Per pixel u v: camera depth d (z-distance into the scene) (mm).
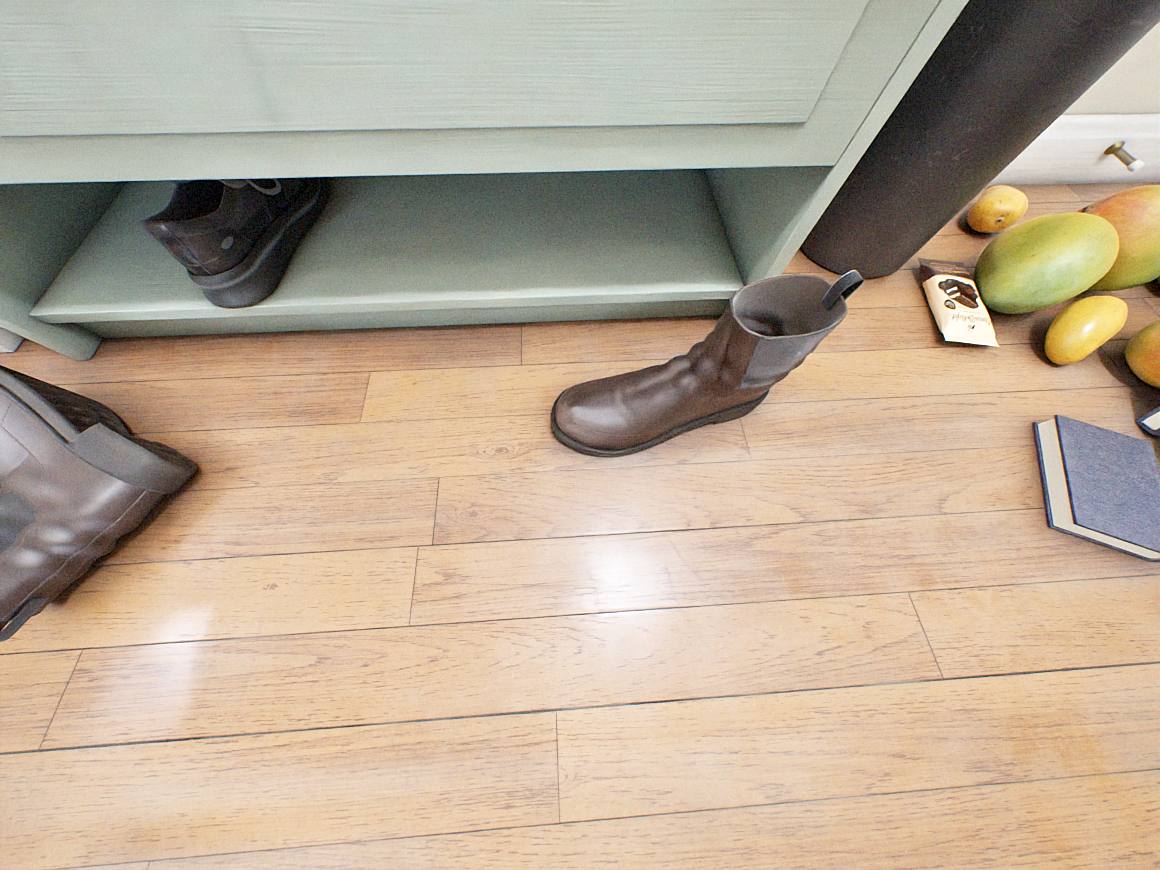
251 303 452
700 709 348
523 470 447
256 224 449
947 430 478
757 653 368
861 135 299
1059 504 426
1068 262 475
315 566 397
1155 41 530
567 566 401
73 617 373
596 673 359
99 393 484
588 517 424
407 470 445
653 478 445
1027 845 311
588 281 484
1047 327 555
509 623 377
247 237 437
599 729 341
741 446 465
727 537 416
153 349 515
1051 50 341
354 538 410
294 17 217
